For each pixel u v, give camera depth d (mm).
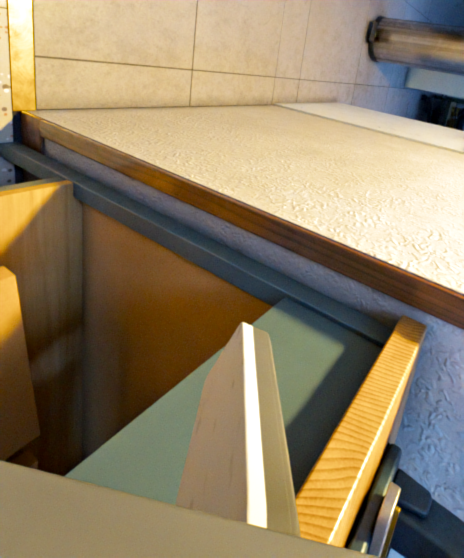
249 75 1351
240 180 594
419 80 2945
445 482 427
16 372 512
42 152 752
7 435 525
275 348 362
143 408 661
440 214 605
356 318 418
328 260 449
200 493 65
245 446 60
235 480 57
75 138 677
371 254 432
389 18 2173
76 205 651
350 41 1973
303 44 1598
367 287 439
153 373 630
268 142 878
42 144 749
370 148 1019
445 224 566
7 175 777
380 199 624
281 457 62
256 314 492
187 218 576
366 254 433
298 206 533
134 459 248
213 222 549
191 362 574
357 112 1733
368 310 443
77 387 754
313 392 322
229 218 519
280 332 384
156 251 576
